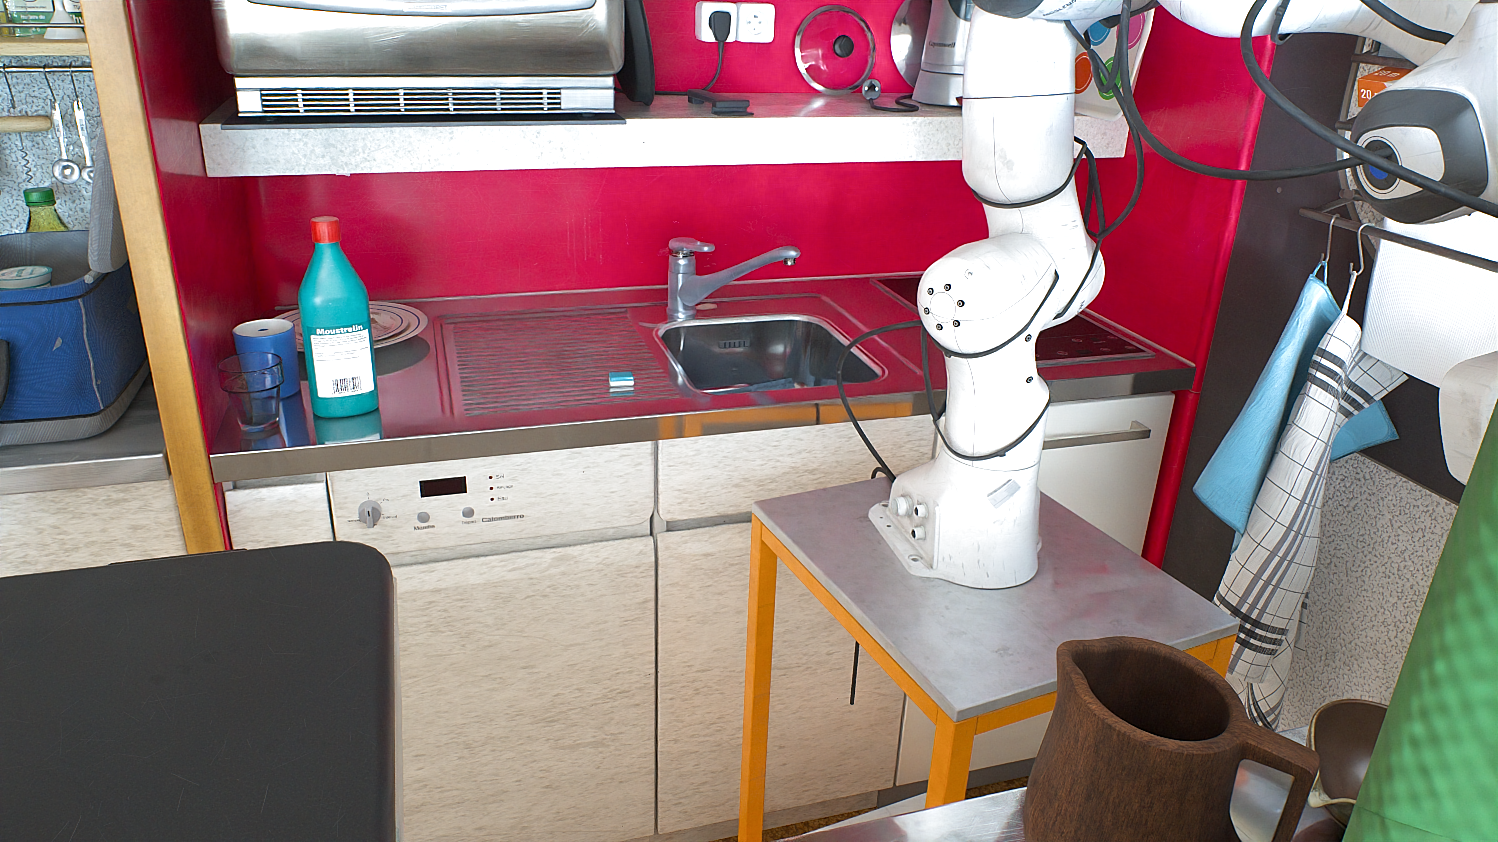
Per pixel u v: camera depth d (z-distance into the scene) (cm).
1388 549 140.5
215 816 32.3
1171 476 178.7
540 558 151.8
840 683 177.0
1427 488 133.4
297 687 38.1
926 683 101.8
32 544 130.9
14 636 40.3
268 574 45.0
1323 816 78.5
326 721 36.5
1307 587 140.9
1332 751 79.7
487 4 135.5
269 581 44.5
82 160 166.3
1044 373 165.5
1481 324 114.2
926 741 188.5
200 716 36.5
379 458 136.0
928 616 111.7
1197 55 164.4
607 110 147.5
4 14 152.3
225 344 145.9
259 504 136.1
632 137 157.2
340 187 179.4
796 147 165.3
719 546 159.3
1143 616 112.8
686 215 199.4
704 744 173.5
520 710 160.1
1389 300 125.4
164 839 31.3
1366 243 139.1
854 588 116.3
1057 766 65.6
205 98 146.5
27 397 126.3
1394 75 124.3
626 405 148.1
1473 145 59.5
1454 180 60.7
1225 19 77.6
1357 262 140.5
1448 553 13.5
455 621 150.8
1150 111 176.2
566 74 142.7
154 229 116.9
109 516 132.4
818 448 157.4
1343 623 148.8
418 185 183.0
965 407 112.0
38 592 43.1
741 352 191.1
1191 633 110.1
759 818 153.5
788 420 151.8
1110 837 62.8
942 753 100.9
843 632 172.8
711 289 184.1
